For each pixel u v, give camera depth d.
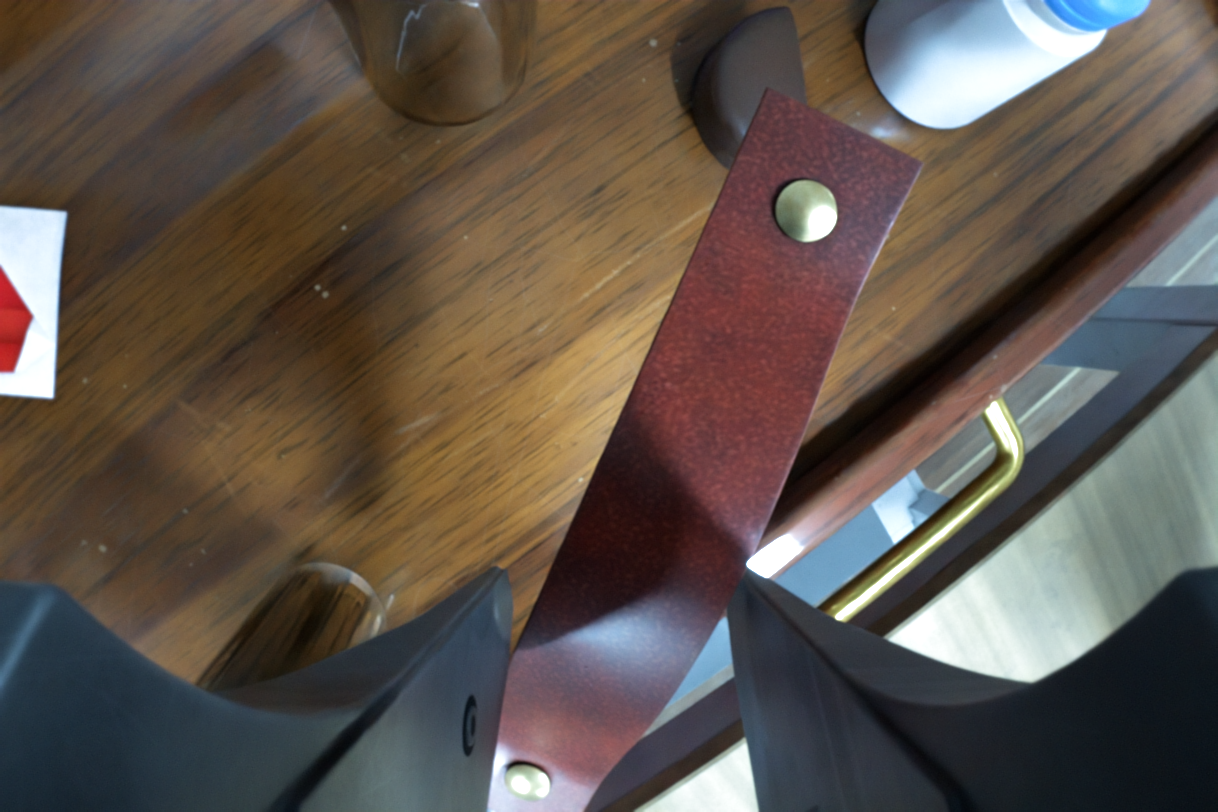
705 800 0.314
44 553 0.268
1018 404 1.192
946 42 0.247
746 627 0.122
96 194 0.259
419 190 0.276
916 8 0.256
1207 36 0.316
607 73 0.281
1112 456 0.326
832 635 0.091
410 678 0.079
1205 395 0.332
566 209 0.284
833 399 0.304
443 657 0.092
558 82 0.279
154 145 0.261
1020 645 0.328
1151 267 1.209
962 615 0.322
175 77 0.260
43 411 0.263
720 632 0.889
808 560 0.895
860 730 0.069
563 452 0.292
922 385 0.301
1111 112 0.311
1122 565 0.333
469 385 0.285
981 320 0.310
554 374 0.289
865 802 0.067
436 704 0.088
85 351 0.264
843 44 0.292
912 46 0.263
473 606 0.110
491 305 0.283
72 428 0.266
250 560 0.280
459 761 0.099
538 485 0.292
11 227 0.254
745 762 0.314
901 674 0.075
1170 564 0.337
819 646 0.087
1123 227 0.298
